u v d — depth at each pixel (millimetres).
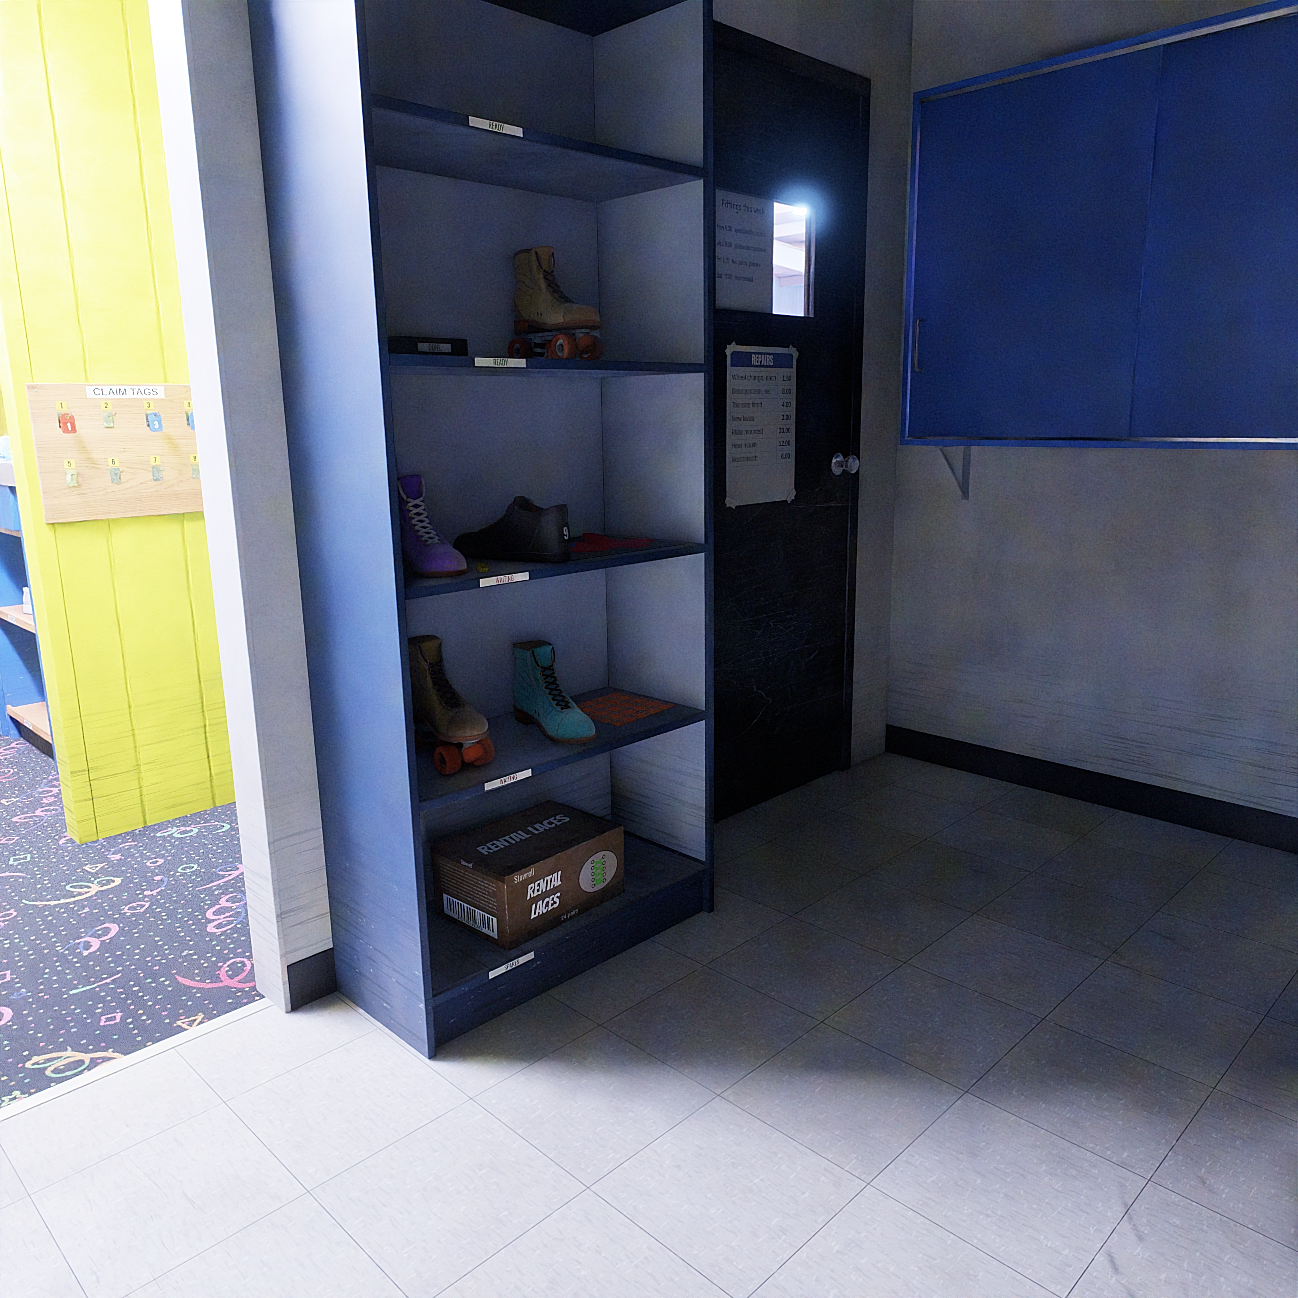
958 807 3068
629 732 2188
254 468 1862
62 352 2695
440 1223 1521
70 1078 1871
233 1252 1475
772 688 3049
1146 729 2938
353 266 1638
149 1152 1678
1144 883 2563
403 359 1661
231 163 1757
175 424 2906
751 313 2743
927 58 3063
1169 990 2094
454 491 2159
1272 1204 1532
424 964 1868
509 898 2032
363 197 1586
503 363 1799
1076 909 2437
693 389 2206
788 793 3202
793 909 2459
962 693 3332
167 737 3033
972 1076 1835
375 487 1703
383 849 1893
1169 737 2897
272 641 1934
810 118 2797
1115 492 2889
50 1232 1516
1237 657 2738
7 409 2688
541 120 2179
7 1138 1717
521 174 2027
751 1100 1781
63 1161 1661
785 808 3082
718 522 2770
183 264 1815
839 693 3307
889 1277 1414
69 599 2793
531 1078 1850
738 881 2610
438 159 1897
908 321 3031
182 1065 1903
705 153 2080
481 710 2293
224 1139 1706
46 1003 2113
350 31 1538
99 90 2668
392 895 1898
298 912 2055
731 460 2769
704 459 2217
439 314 2073
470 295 2118
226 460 1825
